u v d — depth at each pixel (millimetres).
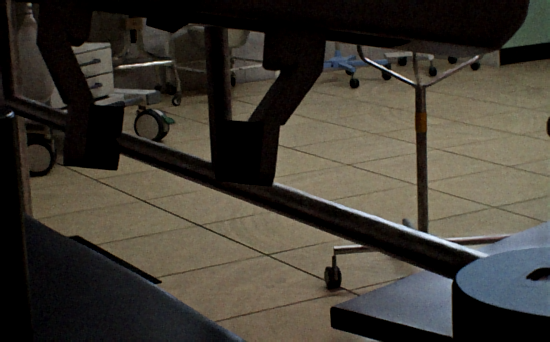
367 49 7282
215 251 3712
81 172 4853
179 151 805
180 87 6717
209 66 737
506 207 4055
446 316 640
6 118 528
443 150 4954
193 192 4450
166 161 806
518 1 375
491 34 375
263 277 3444
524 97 6048
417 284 692
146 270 3557
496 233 3766
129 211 4226
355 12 365
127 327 661
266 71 6967
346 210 641
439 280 697
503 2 374
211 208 4215
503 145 4992
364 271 3456
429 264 577
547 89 6245
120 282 733
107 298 707
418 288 685
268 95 381
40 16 360
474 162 4719
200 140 5369
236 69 6327
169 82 6582
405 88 6468
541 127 5312
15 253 537
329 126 5547
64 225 4084
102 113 357
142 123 5351
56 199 4439
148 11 381
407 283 695
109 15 6448
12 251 535
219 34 732
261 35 6915
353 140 5222
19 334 543
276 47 371
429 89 6403
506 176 4475
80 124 356
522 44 7081
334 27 367
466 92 6263
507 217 3937
